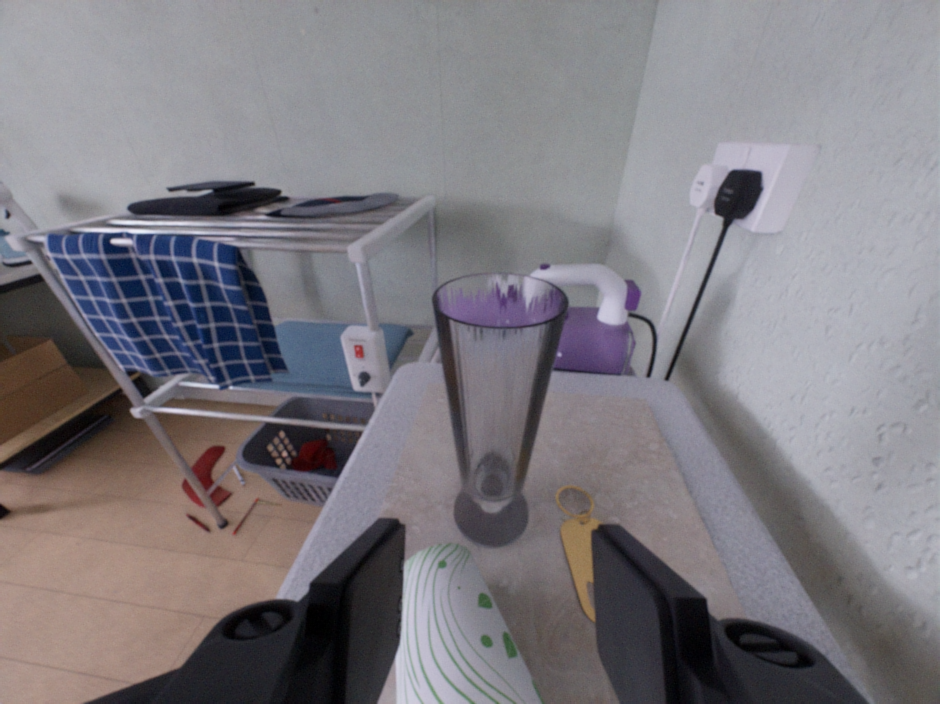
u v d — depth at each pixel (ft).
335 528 0.922
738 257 1.499
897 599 0.829
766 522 1.250
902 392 0.846
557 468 1.072
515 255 3.803
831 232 1.063
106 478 4.465
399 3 2.822
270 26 3.012
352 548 0.234
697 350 1.779
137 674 2.831
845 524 0.965
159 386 5.711
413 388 1.428
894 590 0.836
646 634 0.192
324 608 0.183
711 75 1.809
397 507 0.964
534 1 2.712
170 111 3.482
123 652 2.953
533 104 3.063
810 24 1.192
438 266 3.989
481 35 2.861
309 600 0.184
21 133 3.799
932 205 0.808
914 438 0.815
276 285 4.412
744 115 1.518
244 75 3.233
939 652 0.745
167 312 2.331
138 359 2.535
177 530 3.866
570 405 1.320
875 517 0.889
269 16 2.976
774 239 1.296
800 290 1.164
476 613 0.585
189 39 3.139
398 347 3.620
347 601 0.188
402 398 1.375
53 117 3.663
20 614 3.196
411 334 4.068
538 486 1.018
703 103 1.872
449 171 3.440
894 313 0.874
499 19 2.794
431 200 3.249
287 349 3.566
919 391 0.811
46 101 3.587
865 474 0.920
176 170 3.793
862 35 1.003
